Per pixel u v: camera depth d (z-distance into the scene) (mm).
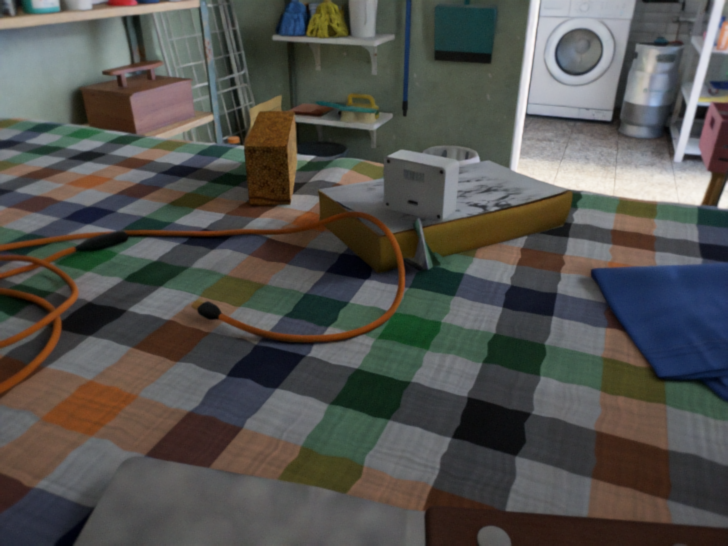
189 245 447
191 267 413
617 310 361
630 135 3975
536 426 275
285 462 255
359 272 409
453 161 407
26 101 1934
